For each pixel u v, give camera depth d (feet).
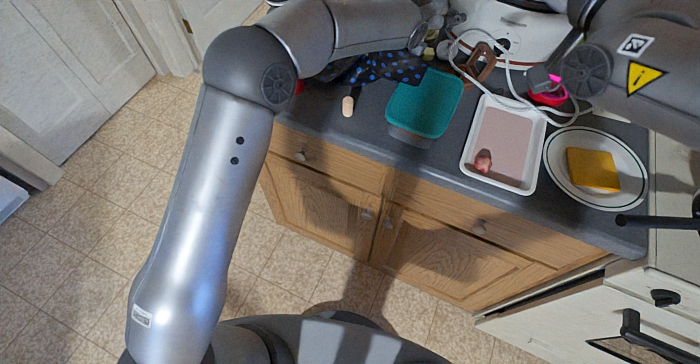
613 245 1.903
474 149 2.177
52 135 5.282
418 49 1.827
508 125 2.280
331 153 2.545
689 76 0.700
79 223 5.107
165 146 5.833
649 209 1.991
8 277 4.695
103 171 5.570
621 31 0.825
